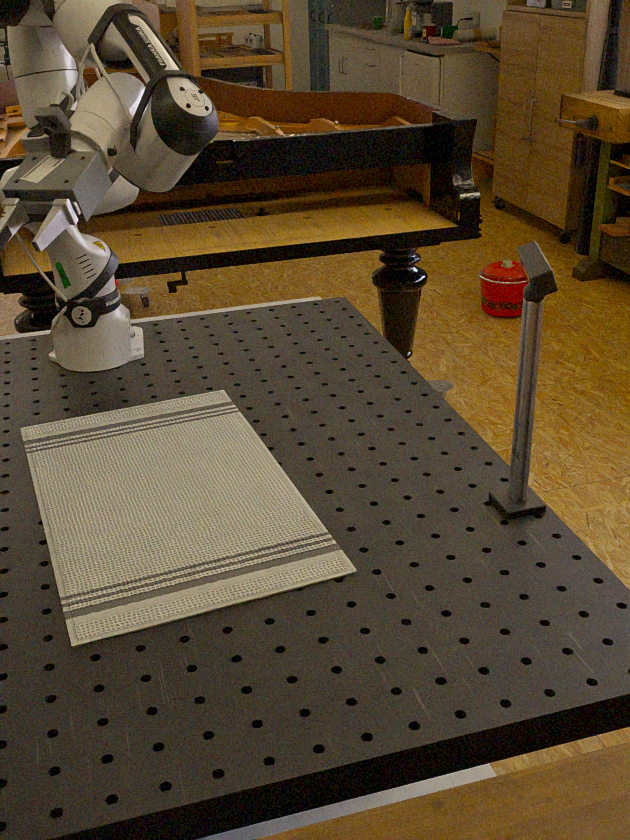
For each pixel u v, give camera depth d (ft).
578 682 3.265
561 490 9.471
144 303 14.615
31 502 4.446
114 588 3.809
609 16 14.869
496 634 3.503
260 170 9.317
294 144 9.297
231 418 5.156
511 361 12.404
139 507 4.358
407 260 10.314
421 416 5.133
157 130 4.279
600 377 11.871
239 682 3.314
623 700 3.217
